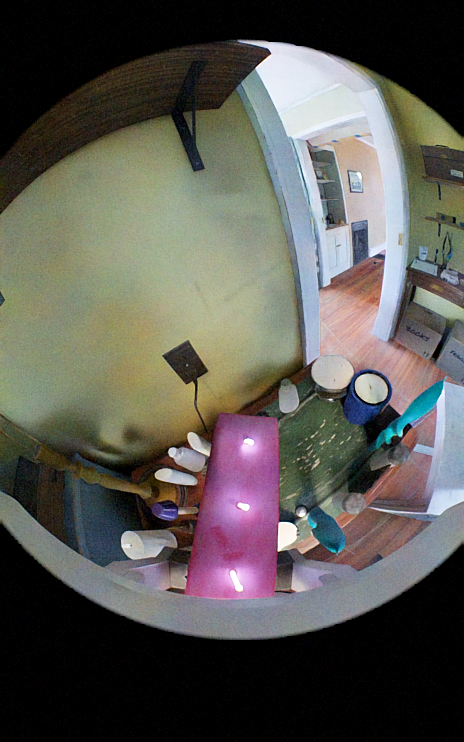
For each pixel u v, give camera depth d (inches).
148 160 6.61
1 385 5.94
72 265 7.73
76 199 5.62
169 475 10.77
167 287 12.19
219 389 20.21
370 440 12.17
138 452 19.17
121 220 8.18
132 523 10.68
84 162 4.31
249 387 22.74
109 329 11.27
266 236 13.75
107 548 5.17
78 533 4.13
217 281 13.89
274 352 21.66
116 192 6.93
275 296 17.49
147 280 11.19
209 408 21.10
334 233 79.72
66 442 12.56
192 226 10.76
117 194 7.05
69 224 6.25
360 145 51.08
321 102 17.84
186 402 18.74
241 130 7.40
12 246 3.88
